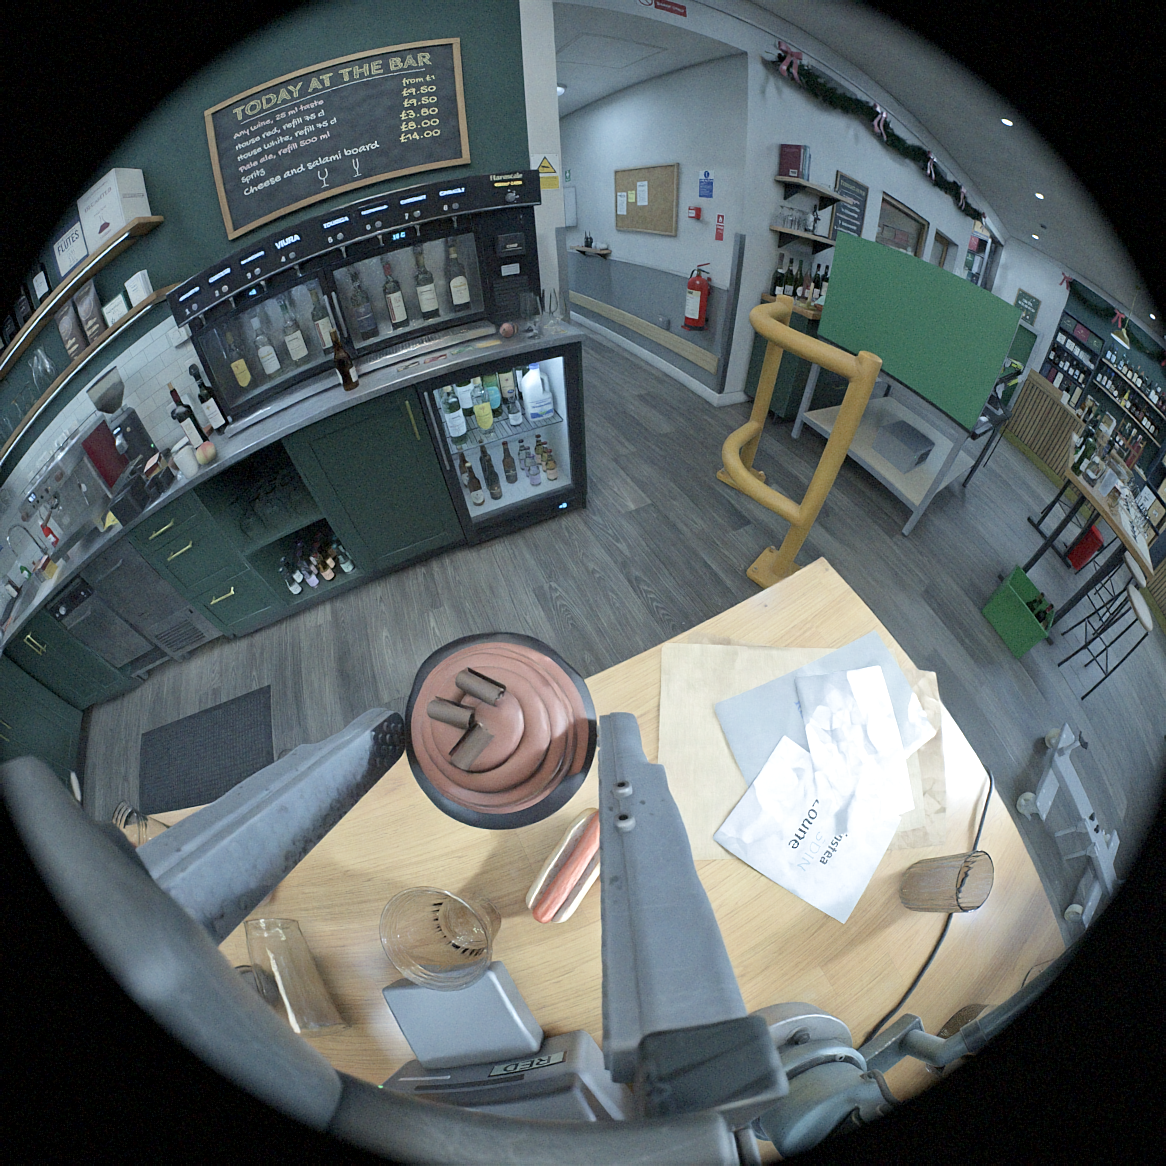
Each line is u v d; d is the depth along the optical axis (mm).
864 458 1909
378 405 1147
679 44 734
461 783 89
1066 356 2139
